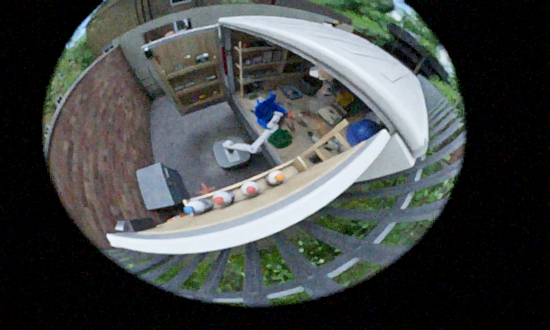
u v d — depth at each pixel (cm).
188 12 140.3
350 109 197.9
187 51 106.8
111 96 112.9
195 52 112.8
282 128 171.2
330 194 16.8
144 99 239.8
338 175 18.8
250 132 184.4
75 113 38.3
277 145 152.2
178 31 422.6
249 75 189.4
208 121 244.6
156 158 195.1
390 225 11.5
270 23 62.7
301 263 16.0
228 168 183.8
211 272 16.2
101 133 82.0
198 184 177.6
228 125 241.1
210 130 233.9
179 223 26.3
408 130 18.8
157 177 124.7
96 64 63.2
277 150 153.5
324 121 180.9
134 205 82.3
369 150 21.3
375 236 11.6
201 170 191.2
